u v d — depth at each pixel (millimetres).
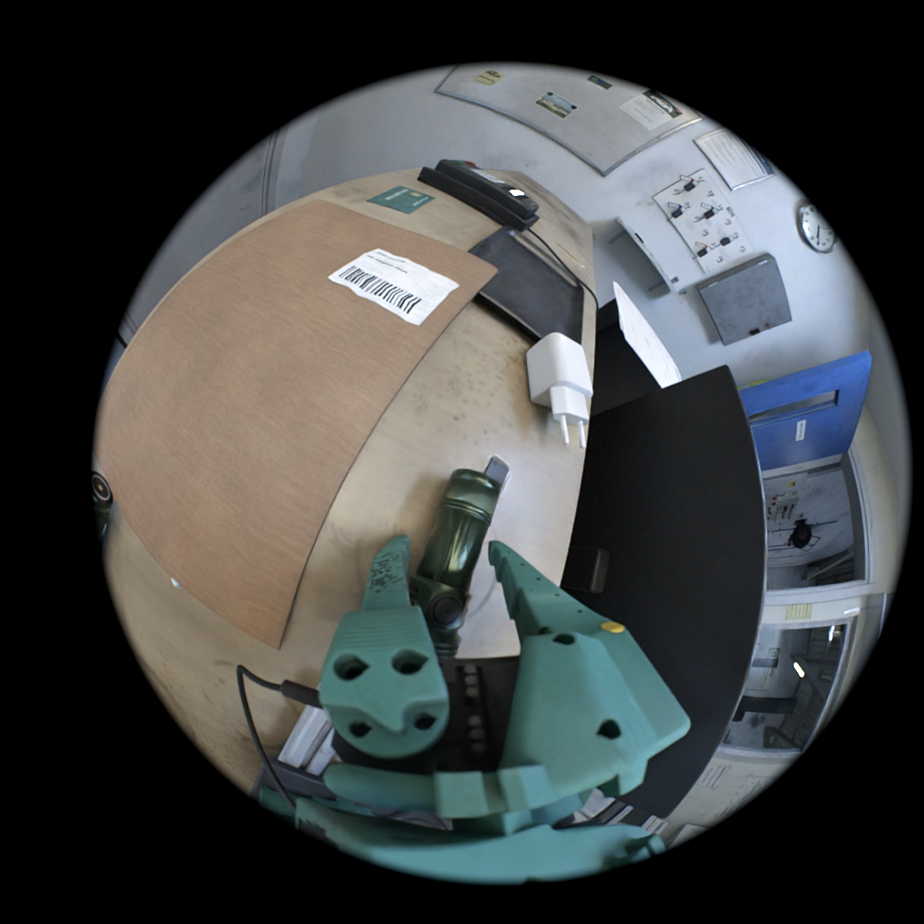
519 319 162
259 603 58
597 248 709
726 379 188
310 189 382
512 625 133
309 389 88
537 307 200
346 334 100
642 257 664
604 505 287
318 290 89
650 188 355
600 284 874
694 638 130
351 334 102
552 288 228
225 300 52
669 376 386
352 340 102
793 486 1220
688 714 90
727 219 285
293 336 83
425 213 150
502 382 161
